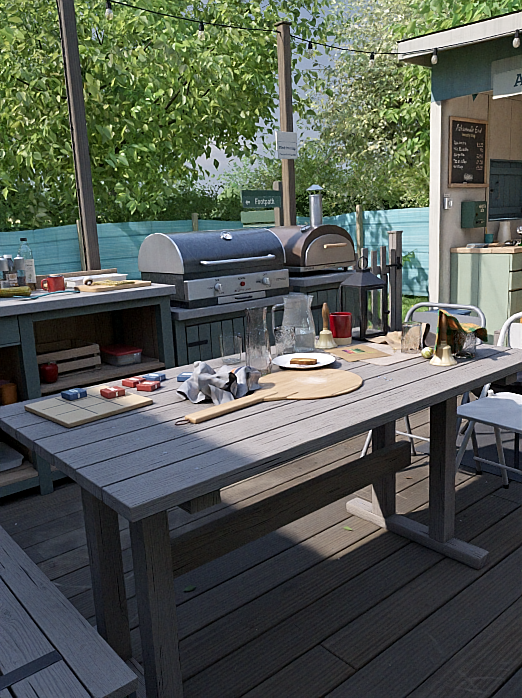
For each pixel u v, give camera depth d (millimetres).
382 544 2227
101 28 10960
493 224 5503
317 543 2256
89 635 1125
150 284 3085
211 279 3223
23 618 1183
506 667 1600
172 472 1130
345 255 3948
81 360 2964
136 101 10334
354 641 1725
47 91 10241
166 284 3295
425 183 11170
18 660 1068
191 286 3146
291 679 1594
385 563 2105
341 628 1795
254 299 3443
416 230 10797
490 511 2434
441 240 5003
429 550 2173
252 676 1611
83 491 1531
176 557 1546
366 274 2245
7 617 1189
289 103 4238
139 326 3340
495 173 5473
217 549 1633
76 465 1186
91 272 3376
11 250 10175
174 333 3144
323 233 3812
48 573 2143
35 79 9658
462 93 4607
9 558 1405
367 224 11637
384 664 1631
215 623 1831
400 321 5217
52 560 2226
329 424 1352
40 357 2823
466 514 2419
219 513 2526
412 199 11412
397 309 5167
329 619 1825
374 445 2303
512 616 1799
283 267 3609
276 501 1758
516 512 2416
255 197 6224
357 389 1616
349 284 2248
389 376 1731
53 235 10555
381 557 2142
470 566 2058
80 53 9088
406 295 11437
